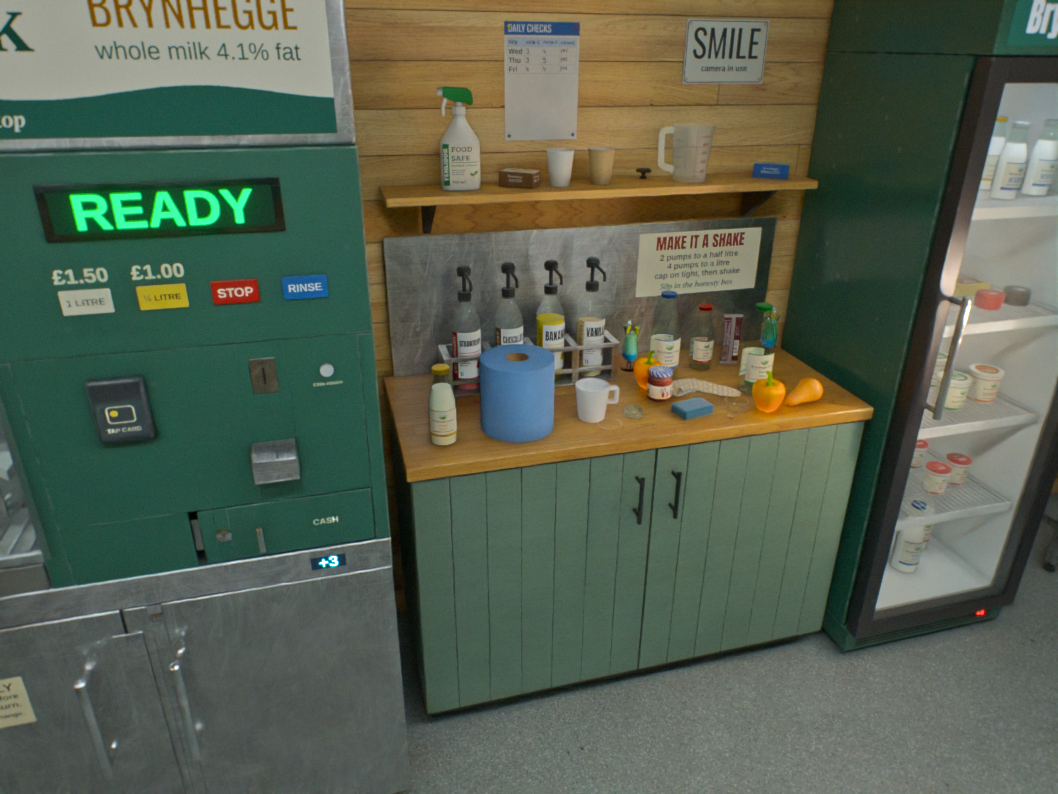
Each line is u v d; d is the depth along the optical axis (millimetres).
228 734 1675
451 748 2131
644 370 2159
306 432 1438
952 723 2226
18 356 1245
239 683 1628
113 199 1187
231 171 1222
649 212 2310
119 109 1153
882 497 2189
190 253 1254
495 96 2051
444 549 1914
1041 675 2400
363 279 1351
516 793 2005
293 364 1378
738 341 2354
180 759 1666
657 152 2240
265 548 1474
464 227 2172
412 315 2209
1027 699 2311
